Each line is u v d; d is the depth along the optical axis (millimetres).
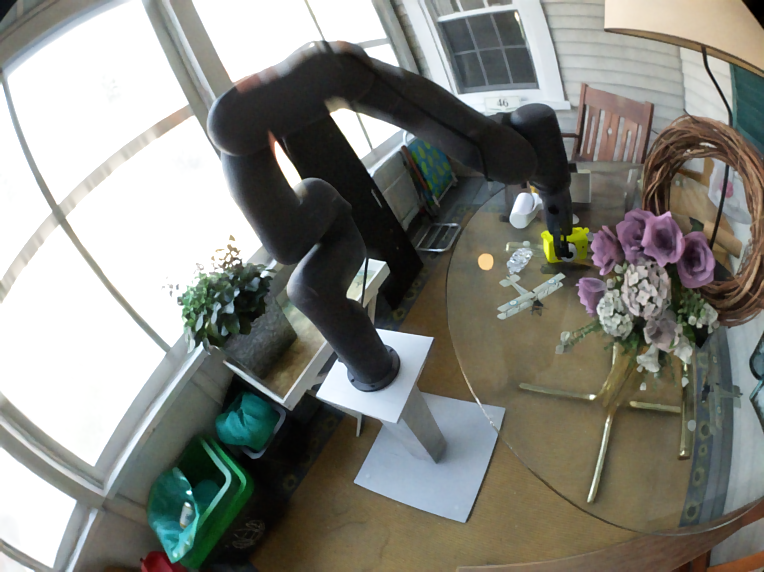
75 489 536
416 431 831
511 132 325
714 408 226
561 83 1515
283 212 405
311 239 452
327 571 836
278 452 1111
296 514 1058
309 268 486
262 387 943
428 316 1617
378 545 882
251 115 256
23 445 373
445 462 1043
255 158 365
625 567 207
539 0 1081
